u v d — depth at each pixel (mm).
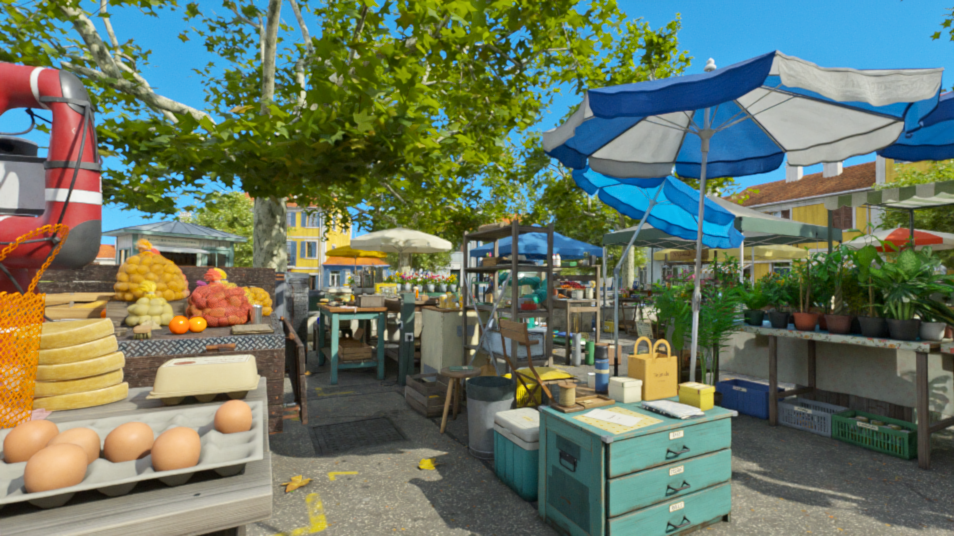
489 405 2565
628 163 3248
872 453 2783
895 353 3197
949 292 2638
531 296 3922
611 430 1665
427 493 2164
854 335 2900
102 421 600
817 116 2420
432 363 4123
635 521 1653
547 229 3251
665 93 1786
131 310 2209
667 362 2166
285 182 4942
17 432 472
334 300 5484
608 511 1601
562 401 1919
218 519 426
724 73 1652
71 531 380
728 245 4167
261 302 2873
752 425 3287
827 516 2014
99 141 4095
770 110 2531
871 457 2718
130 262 2394
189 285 3123
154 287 2305
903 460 2682
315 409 3544
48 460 406
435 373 3893
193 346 1797
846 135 2476
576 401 2042
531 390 3276
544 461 1925
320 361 5346
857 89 1612
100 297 2522
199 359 807
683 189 3586
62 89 1100
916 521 1991
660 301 3730
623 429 1678
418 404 3486
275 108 3288
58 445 421
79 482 426
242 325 2147
